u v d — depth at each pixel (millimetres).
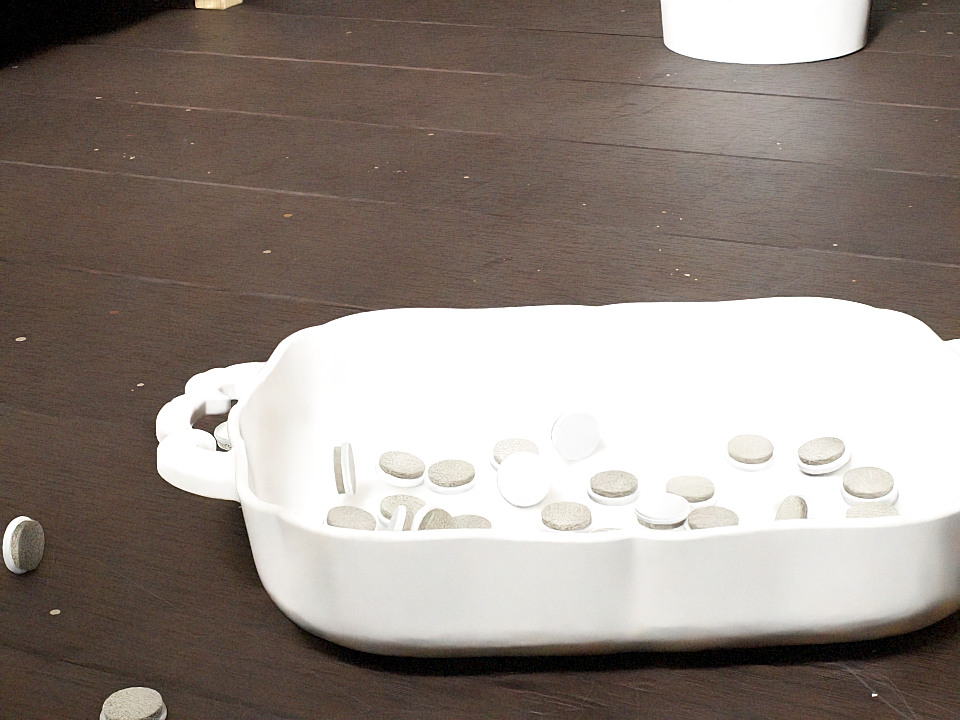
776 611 698
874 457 871
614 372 917
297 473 850
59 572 819
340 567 690
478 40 1893
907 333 871
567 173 1406
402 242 1257
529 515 837
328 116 1606
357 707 706
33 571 821
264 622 771
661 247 1228
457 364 914
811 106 1581
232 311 1138
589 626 697
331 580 695
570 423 880
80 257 1251
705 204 1317
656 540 677
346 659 740
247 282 1189
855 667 721
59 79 1789
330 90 1701
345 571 690
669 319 909
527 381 917
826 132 1497
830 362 906
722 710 695
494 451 883
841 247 1215
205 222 1318
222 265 1224
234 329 1108
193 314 1136
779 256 1202
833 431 897
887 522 676
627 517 832
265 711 708
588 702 704
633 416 913
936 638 739
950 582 704
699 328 908
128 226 1315
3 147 1544
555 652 711
